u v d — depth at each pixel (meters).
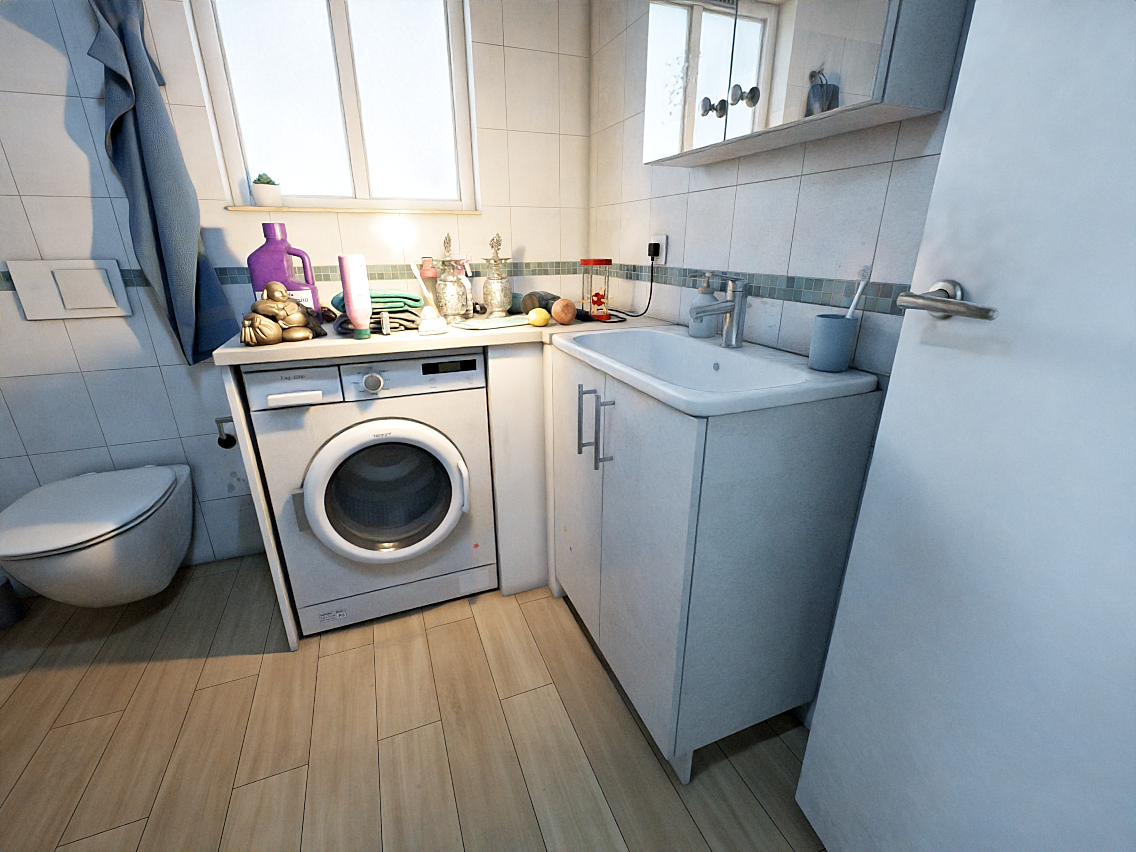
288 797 1.068
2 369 1.471
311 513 1.331
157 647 1.467
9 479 1.560
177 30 1.381
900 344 0.696
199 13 1.457
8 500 1.576
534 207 1.887
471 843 0.985
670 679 0.973
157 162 1.346
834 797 0.905
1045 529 0.538
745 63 0.921
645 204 1.578
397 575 1.535
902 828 0.759
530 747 1.172
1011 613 0.579
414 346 1.284
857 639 0.819
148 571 1.422
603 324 1.490
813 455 0.901
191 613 1.602
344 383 1.297
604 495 1.157
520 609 1.613
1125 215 0.455
